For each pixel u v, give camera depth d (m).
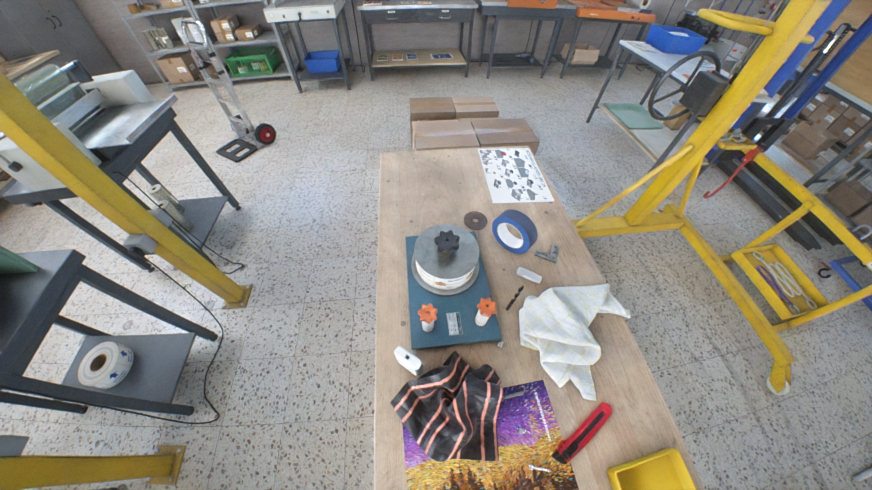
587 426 0.458
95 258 1.632
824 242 1.783
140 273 1.572
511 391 0.502
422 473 0.421
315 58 3.282
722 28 3.677
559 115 2.886
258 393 1.188
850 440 0.969
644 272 1.626
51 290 0.643
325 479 0.997
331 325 1.406
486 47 3.753
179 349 1.152
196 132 2.632
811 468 0.925
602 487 0.403
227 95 3.180
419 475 0.419
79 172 0.704
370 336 1.373
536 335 0.545
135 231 0.913
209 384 1.200
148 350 1.139
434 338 0.551
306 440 1.080
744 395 1.158
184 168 2.250
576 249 0.718
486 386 0.447
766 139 2.125
